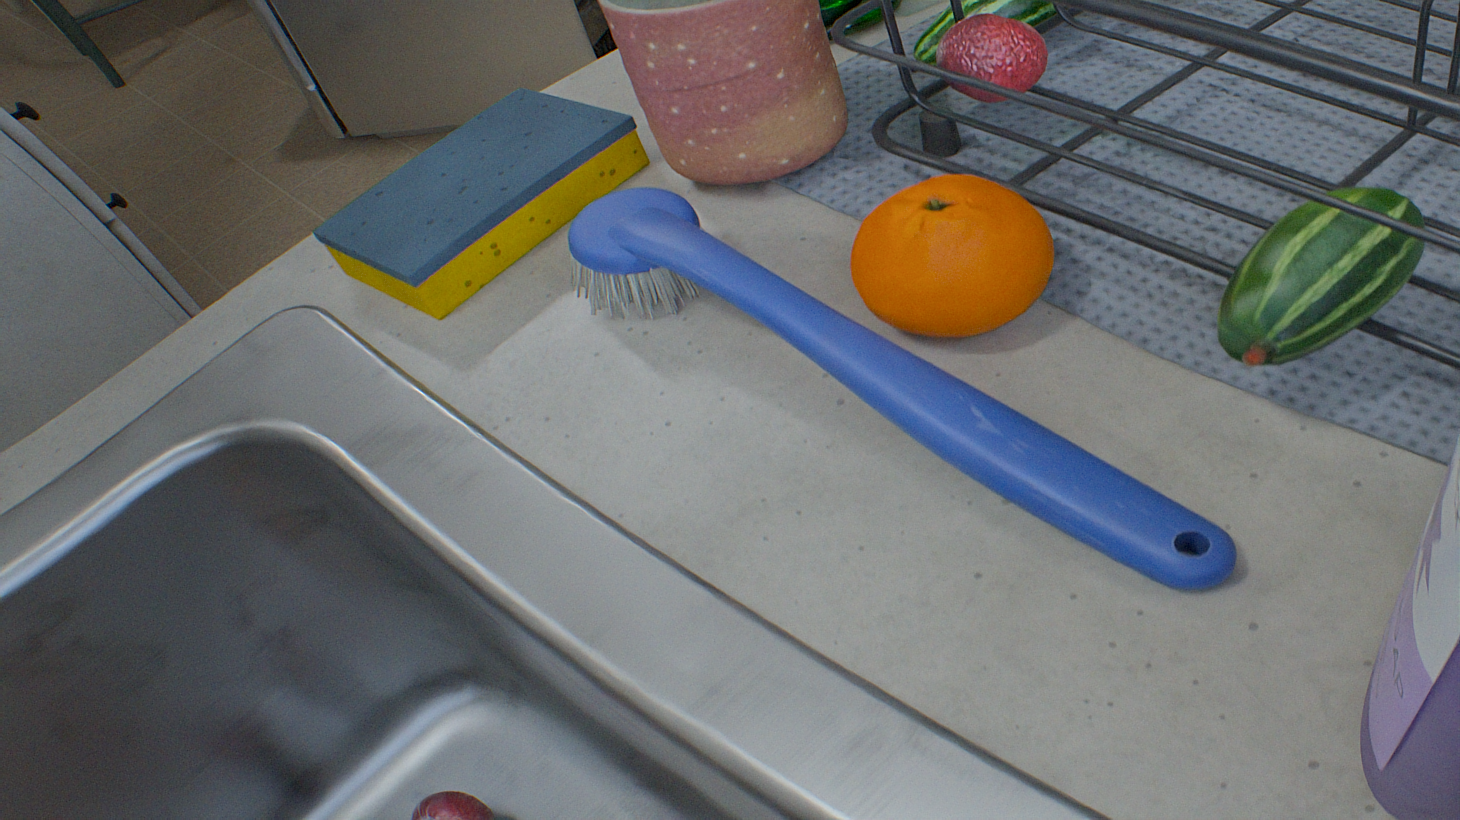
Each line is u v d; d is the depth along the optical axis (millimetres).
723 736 282
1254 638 305
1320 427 351
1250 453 344
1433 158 433
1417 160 432
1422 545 227
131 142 2035
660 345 374
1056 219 408
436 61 1761
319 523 395
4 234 1022
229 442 350
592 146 406
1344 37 490
